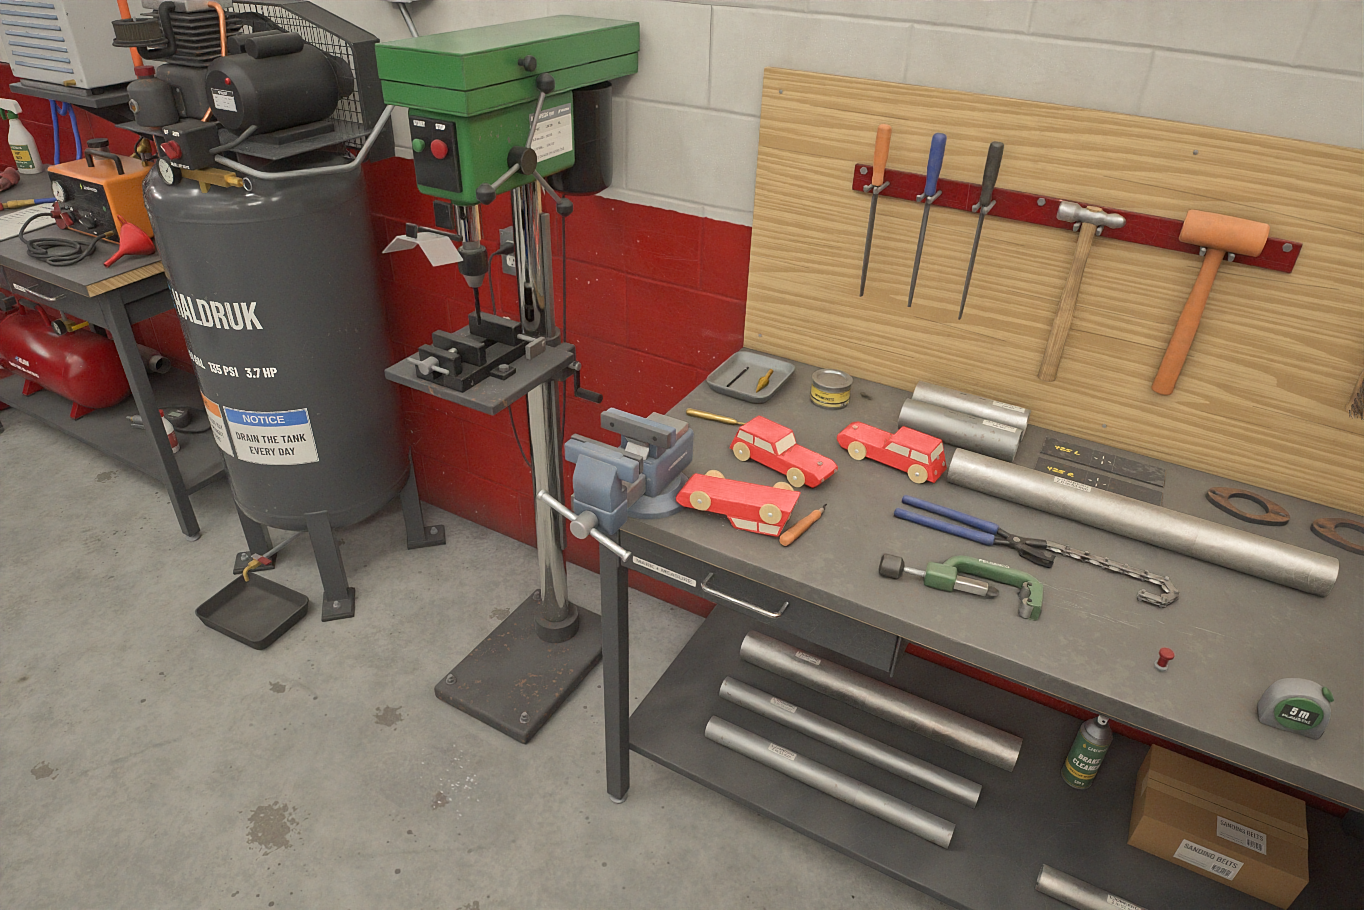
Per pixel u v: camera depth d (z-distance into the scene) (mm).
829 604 1307
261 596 2528
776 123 1694
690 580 1508
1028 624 1248
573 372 1901
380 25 2086
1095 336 1583
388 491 2455
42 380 2921
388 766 2058
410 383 1701
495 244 2237
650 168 1906
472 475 2745
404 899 1784
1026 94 1471
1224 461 1571
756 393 1793
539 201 1725
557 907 1782
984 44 1466
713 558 1383
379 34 2101
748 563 1351
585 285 2154
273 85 1800
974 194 1560
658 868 1863
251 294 1978
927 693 2059
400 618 2477
